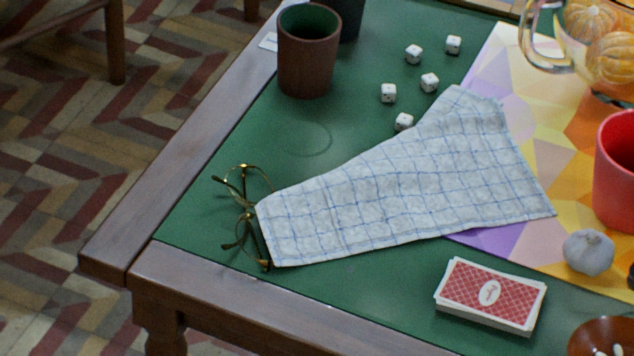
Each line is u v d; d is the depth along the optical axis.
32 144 2.543
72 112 2.614
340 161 1.483
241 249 1.379
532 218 1.433
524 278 1.377
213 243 1.383
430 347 1.303
